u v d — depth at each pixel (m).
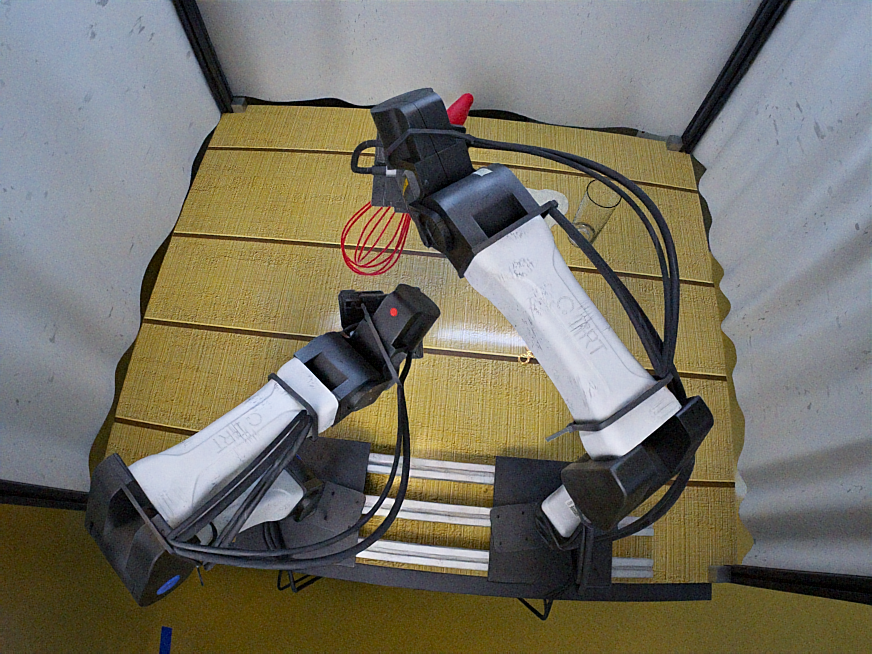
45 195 0.609
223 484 0.370
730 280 0.885
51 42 0.533
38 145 0.576
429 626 1.386
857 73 0.539
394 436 0.801
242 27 0.902
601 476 0.316
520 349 0.864
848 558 0.504
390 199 0.518
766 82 0.793
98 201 0.736
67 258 0.657
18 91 0.513
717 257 0.941
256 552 0.326
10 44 0.475
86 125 0.650
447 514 0.730
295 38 0.936
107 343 0.793
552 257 0.344
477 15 0.854
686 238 0.965
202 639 1.339
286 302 0.893
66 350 0.690
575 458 0.790
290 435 0.387
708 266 0.940
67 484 0.685
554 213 0.344
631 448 0.306
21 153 0.548
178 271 0.916
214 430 0.379
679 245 0.958
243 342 0.860
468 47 0.923
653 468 0.301
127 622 1.340
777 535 0.669
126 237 0.834
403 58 0.975
